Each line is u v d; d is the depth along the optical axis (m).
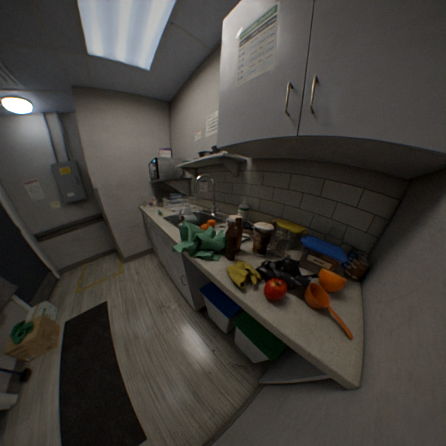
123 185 1.267
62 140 0.668
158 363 0.747
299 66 0.141
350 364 0.168
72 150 0.824
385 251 0.298
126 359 0.707
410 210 0.199
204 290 0.903
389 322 0.160
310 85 0.162
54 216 1.007
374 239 0.393
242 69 0.229
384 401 0.070
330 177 0.450
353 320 0.260
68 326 0.745
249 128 0.365
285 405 0.283
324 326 0.257
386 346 0.134
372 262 0.371
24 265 0.639
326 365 0.180
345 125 0.172
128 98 0.695
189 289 0.899
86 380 0.470
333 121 0.186
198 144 1.009
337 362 0.178
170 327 1.032
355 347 0.196
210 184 1.131
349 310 0.291
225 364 0.808
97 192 1.066
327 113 0.183
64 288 1.110
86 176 1.138
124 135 0.935
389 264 0.250
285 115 0.259
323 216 0.556
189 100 0.790
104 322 0.914
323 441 0.091
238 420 0.421
